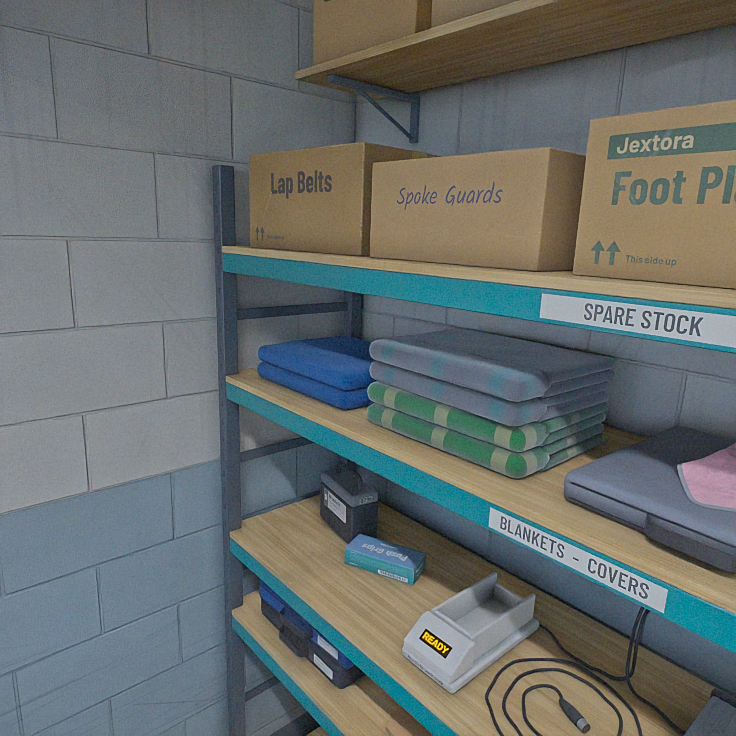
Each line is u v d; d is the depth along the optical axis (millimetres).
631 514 755
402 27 1124
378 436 1076
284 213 1244
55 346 1257
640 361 1134
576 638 1208
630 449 918
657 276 691
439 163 918
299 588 1342
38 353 1237
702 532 688
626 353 1153
